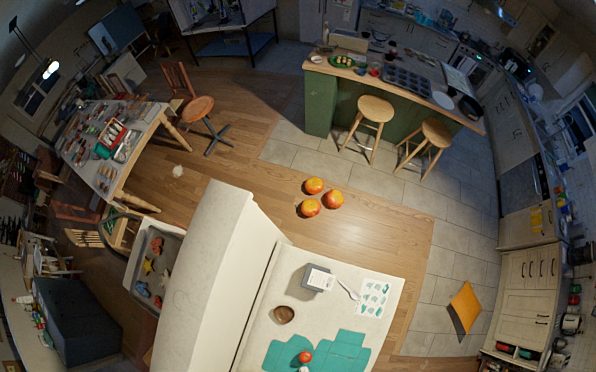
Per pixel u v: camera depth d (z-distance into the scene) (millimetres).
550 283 732
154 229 597
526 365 530
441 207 1791
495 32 1416
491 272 1518
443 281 1534
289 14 2307
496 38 1494
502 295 1331
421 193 1843
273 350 758
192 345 292
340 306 842
